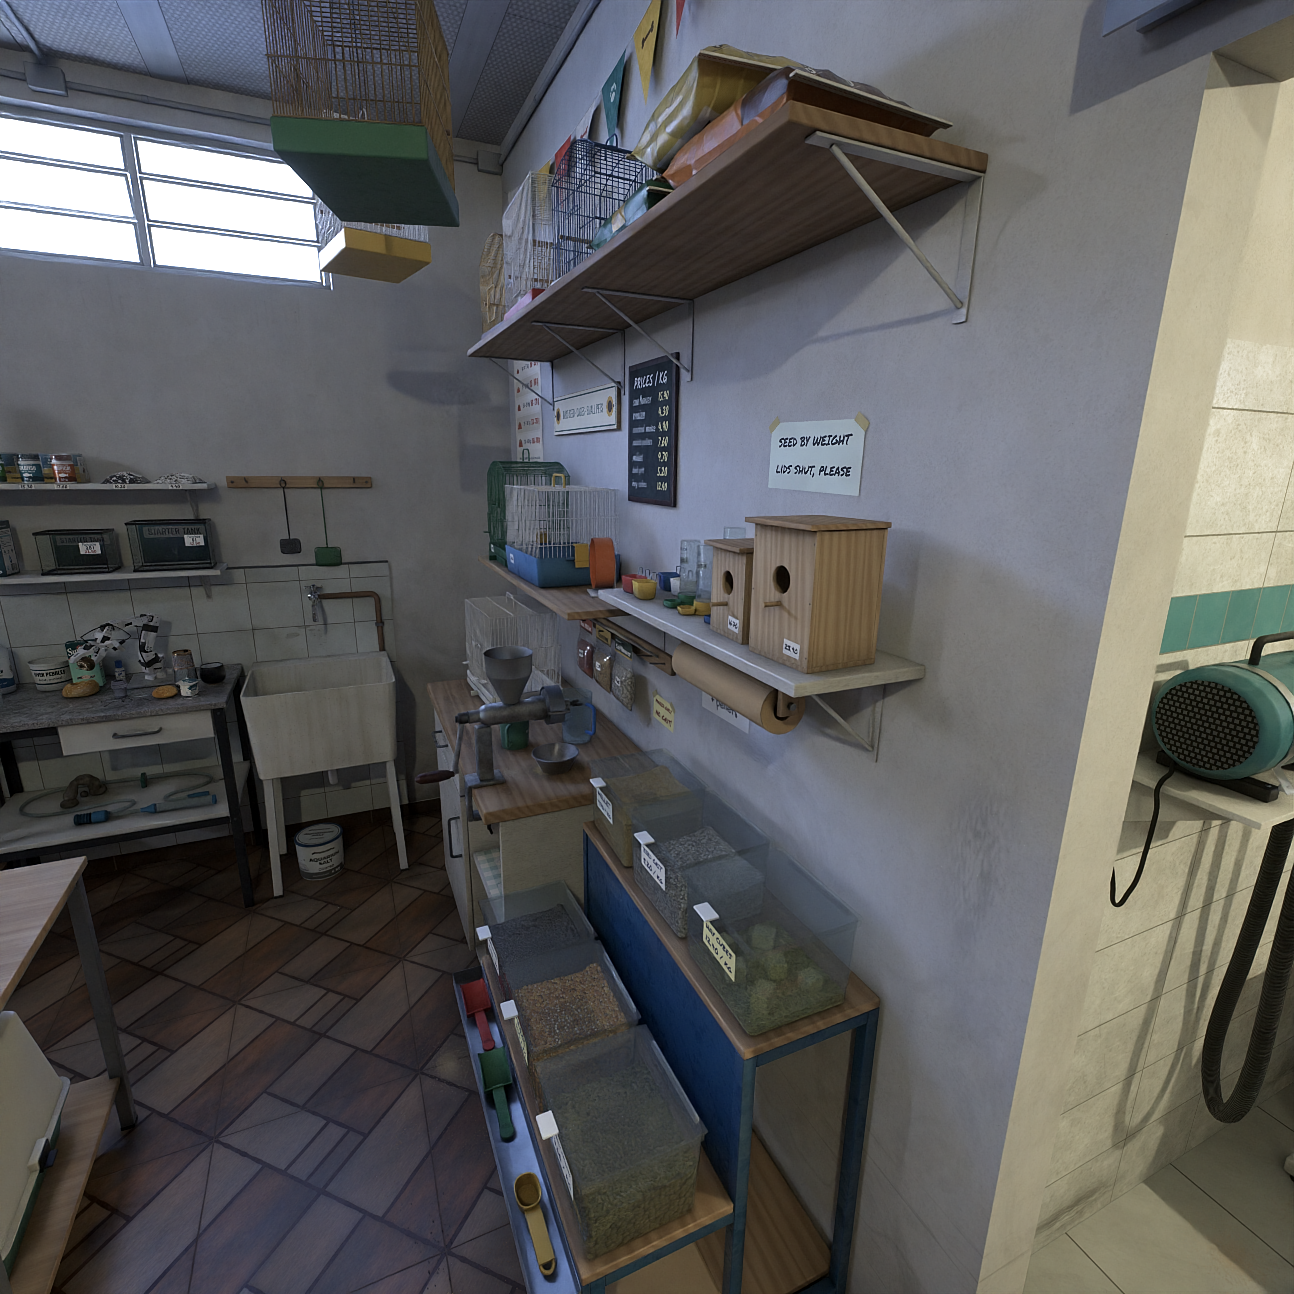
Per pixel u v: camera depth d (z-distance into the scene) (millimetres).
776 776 1413
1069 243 768
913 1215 1159
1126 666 813
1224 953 1571
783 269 1235
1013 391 848
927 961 1073
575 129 2080
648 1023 1439
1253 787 1046
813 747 1289
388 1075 1960
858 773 1180
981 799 950
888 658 1049
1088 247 750
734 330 1397
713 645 1114
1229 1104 1421
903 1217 1183
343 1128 1803
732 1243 1158
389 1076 1957
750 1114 1095
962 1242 1063
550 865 1783
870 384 1067
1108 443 751
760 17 1226
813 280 1164
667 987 1324
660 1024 1376
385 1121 1823
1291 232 1059
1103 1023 1410
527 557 1986
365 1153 1739
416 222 1295
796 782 1350
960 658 960
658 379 1704
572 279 1377
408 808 3380
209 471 2717
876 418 1062
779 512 1316
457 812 2286
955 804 993
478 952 2314
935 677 1004
